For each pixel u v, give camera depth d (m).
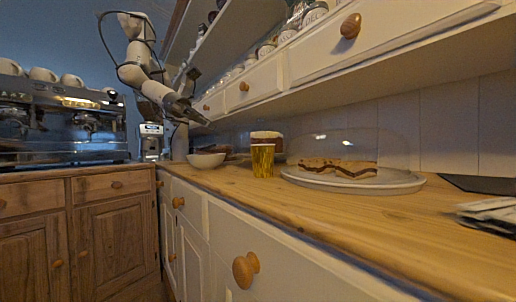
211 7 0.948
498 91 0.302
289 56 0.372
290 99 0.436
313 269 0.158
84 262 0.730
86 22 1.804
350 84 0.341
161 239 1.058
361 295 0.125
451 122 0.347
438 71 0.292
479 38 0.202
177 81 1.268
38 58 2.452
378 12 0.239
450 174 0.329
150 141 1.126
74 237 0.707
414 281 0.098
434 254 0.100
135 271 0.878
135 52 0.474
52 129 0.787
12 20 1.747
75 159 0.741
